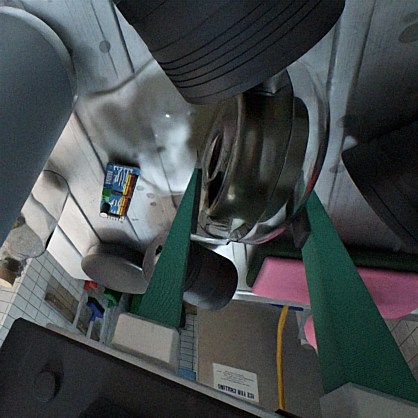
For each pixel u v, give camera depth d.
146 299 0.086
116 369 0.059
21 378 0.064
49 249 0.355
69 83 0.136
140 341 0.076
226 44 0.077
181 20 0.078
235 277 0.204
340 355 0.062
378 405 0.053
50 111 0.118
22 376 0.065
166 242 0.099
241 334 1.531
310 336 0.177
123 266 0.271
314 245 0.082
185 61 0.087
